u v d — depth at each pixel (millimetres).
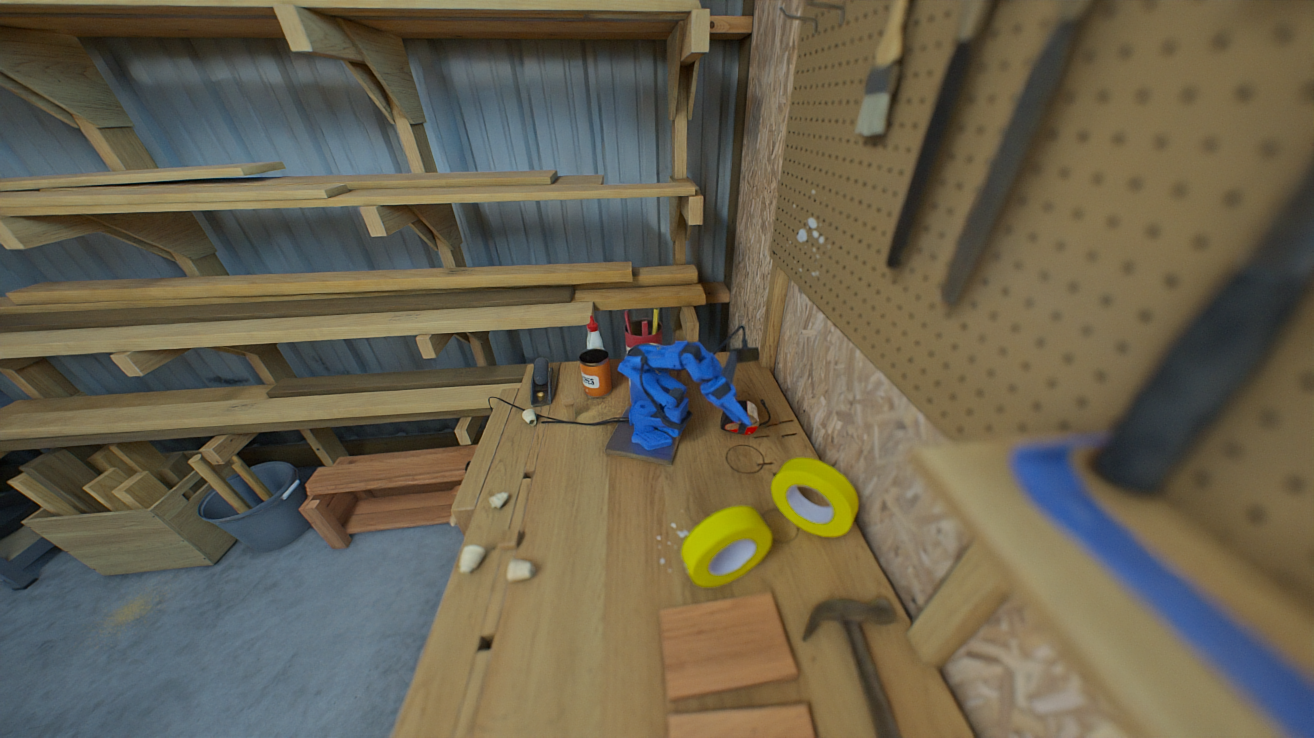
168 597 1454
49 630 1365
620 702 490
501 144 1334
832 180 658
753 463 816
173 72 1148
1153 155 256
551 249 1563
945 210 427
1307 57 196
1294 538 210
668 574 624
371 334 1113
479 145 1328
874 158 543
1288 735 162
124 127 1081
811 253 752
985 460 288
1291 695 169
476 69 1218
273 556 1585
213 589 1477
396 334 1121
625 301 1244
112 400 1400
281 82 1186
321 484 1494
